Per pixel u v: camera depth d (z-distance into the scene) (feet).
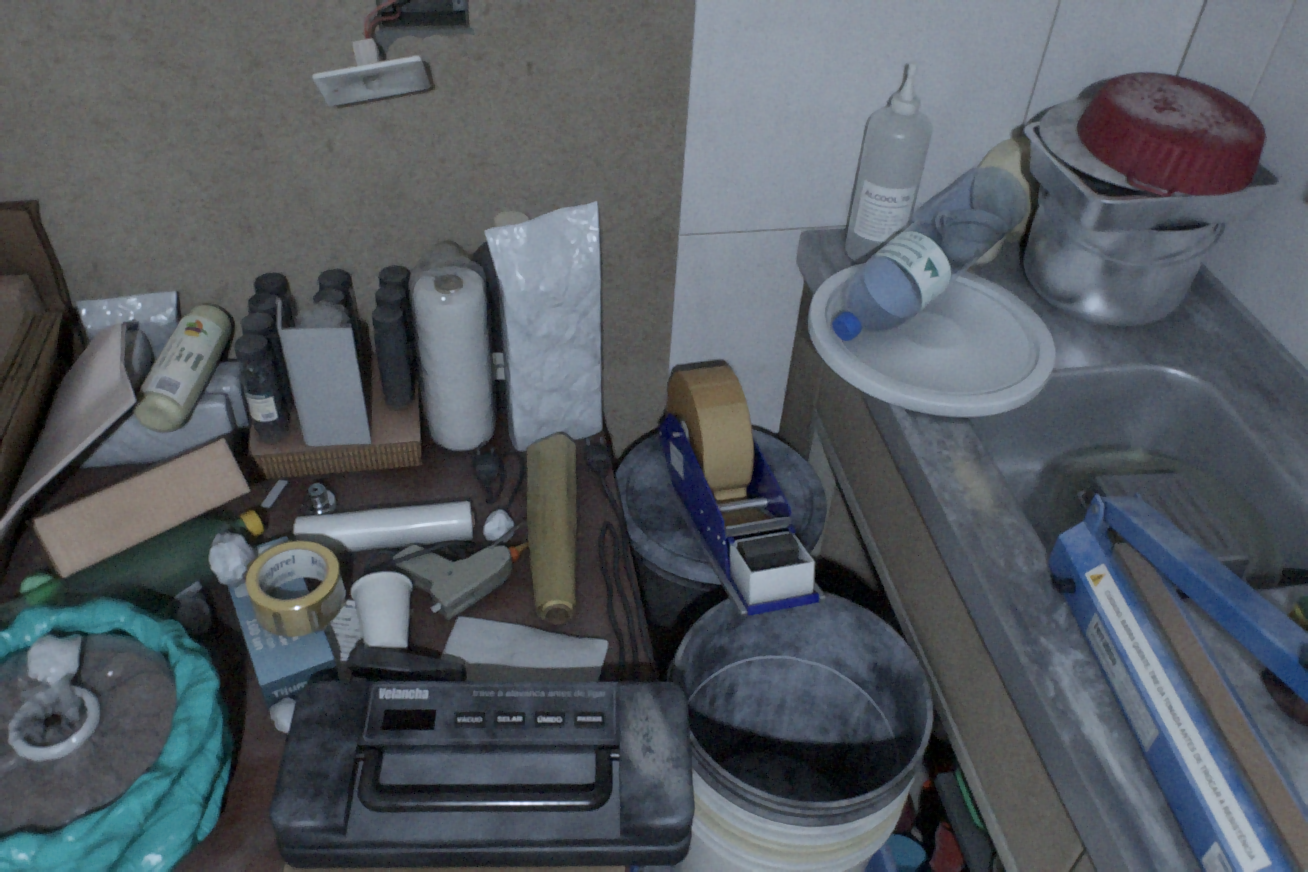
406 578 4.159
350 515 4.392
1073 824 3.232
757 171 4.885
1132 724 3.146
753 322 5.465
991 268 4.987
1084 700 3.254
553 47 4.361
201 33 4.089
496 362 4.945
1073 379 4.467
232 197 4.550
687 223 5.004
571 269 4.513
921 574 4.198
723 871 4.240
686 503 4.936
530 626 4.220
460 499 4.707
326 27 4.154
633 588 4.361
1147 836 2.938
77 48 4.048
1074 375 4.456
